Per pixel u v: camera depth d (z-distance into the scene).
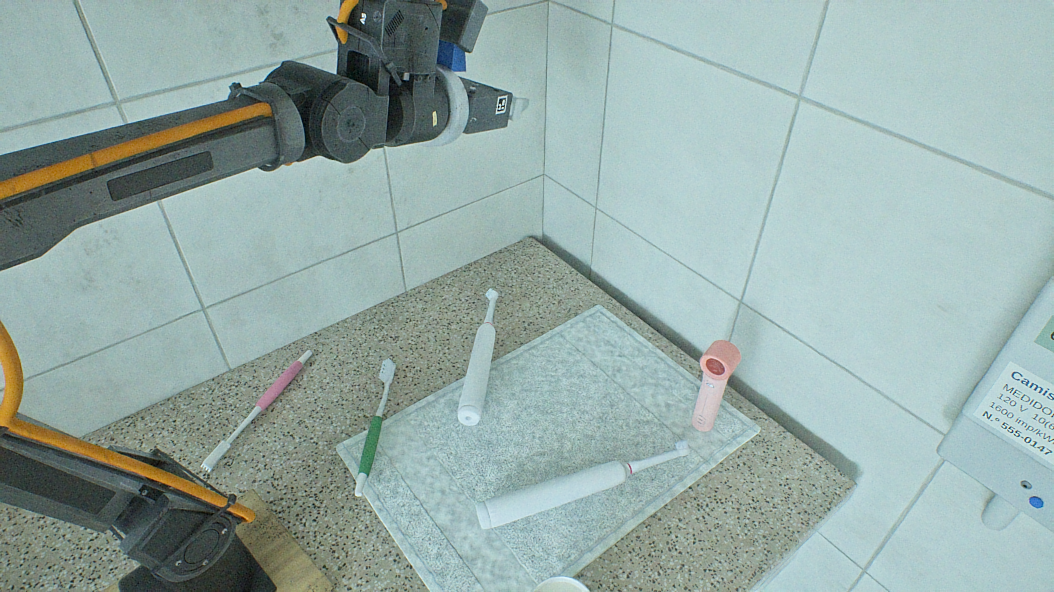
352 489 0.676
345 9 0.468
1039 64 0.440
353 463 0.696
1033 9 0.431
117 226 0.635
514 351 0.825
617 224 0.882
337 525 0.645
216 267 0.724
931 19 0.482
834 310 0.655
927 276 0.563
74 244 0.619
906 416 0.636
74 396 0.698
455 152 0.849
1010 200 0.488
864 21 0.522
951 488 0.626
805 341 0.701
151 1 0.556
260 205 0.718
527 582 0.598
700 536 0.638
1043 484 0.500
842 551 0.781
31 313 0.627
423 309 0.891
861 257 0.607
